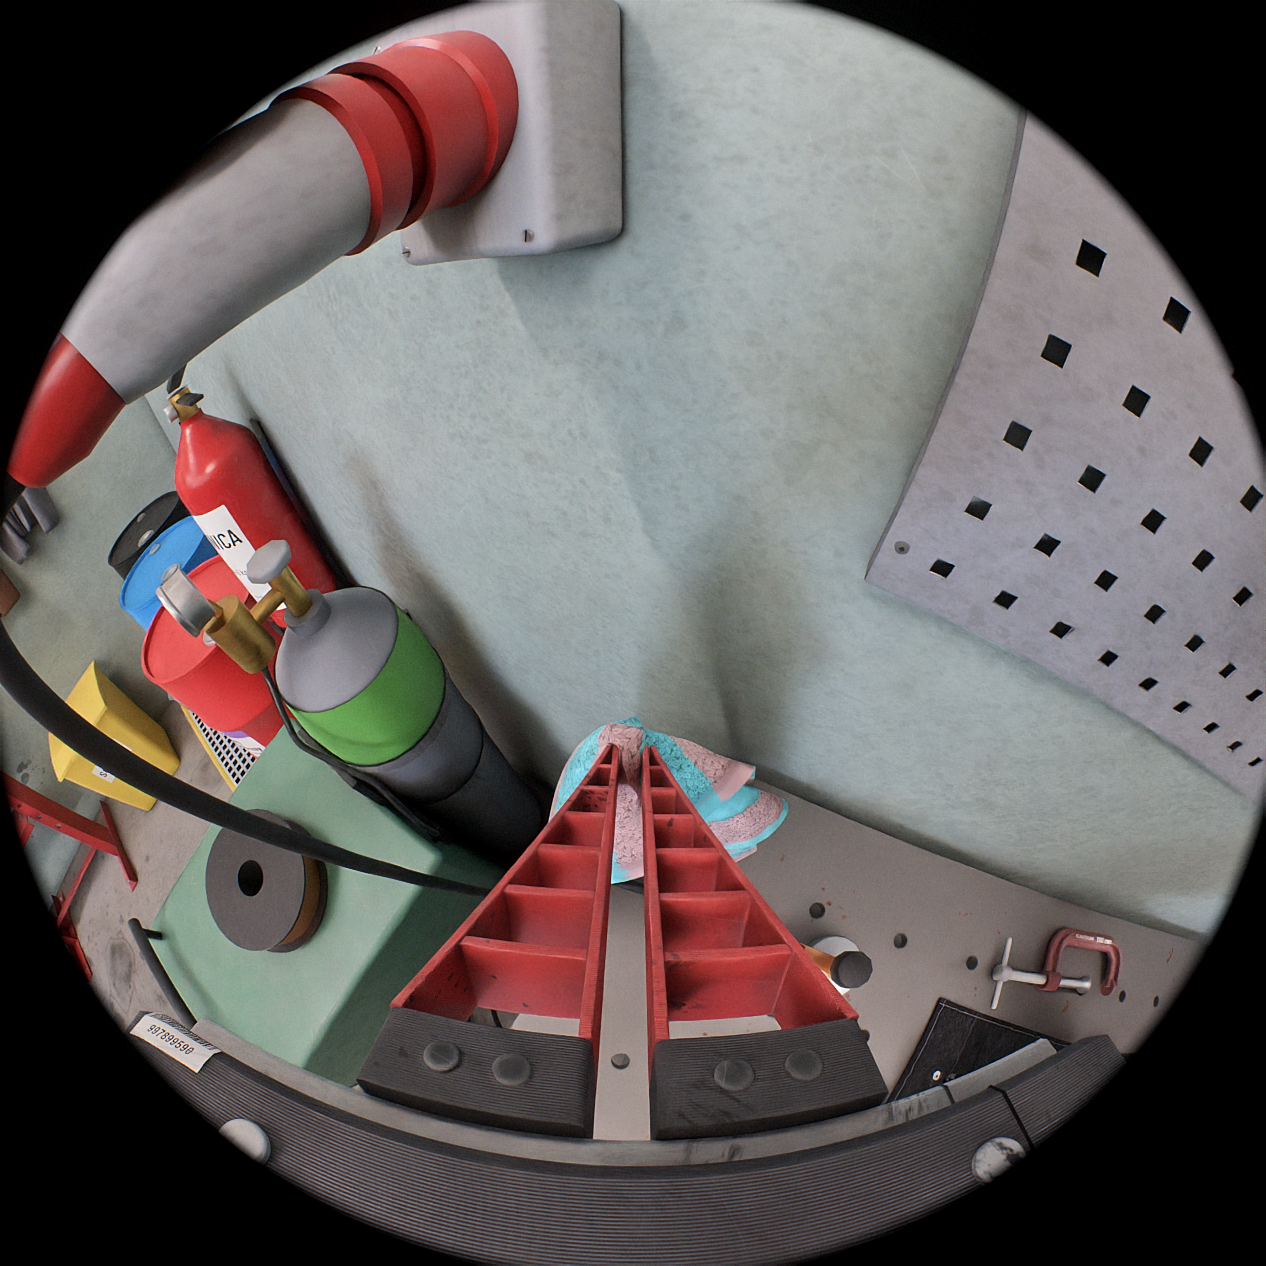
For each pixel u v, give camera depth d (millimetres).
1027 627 176
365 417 349
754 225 128
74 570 818
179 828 1069
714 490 243
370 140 57
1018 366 106
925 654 246
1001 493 144
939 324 123
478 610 533
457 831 827
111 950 684
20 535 534
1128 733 182
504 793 830
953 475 152
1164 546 104
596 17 59
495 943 55
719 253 144
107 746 75
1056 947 282
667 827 97
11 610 567
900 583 205
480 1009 895
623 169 127
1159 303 54
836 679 306
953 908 347
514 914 69
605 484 280
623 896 379
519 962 54
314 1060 322
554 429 264
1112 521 117
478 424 291
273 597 358
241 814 135
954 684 248
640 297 175
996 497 146
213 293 56
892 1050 268
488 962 54
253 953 381
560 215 116
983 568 172
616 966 340
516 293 198
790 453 203
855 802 427
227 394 473
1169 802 182
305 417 403
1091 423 101
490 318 217
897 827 424
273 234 58
